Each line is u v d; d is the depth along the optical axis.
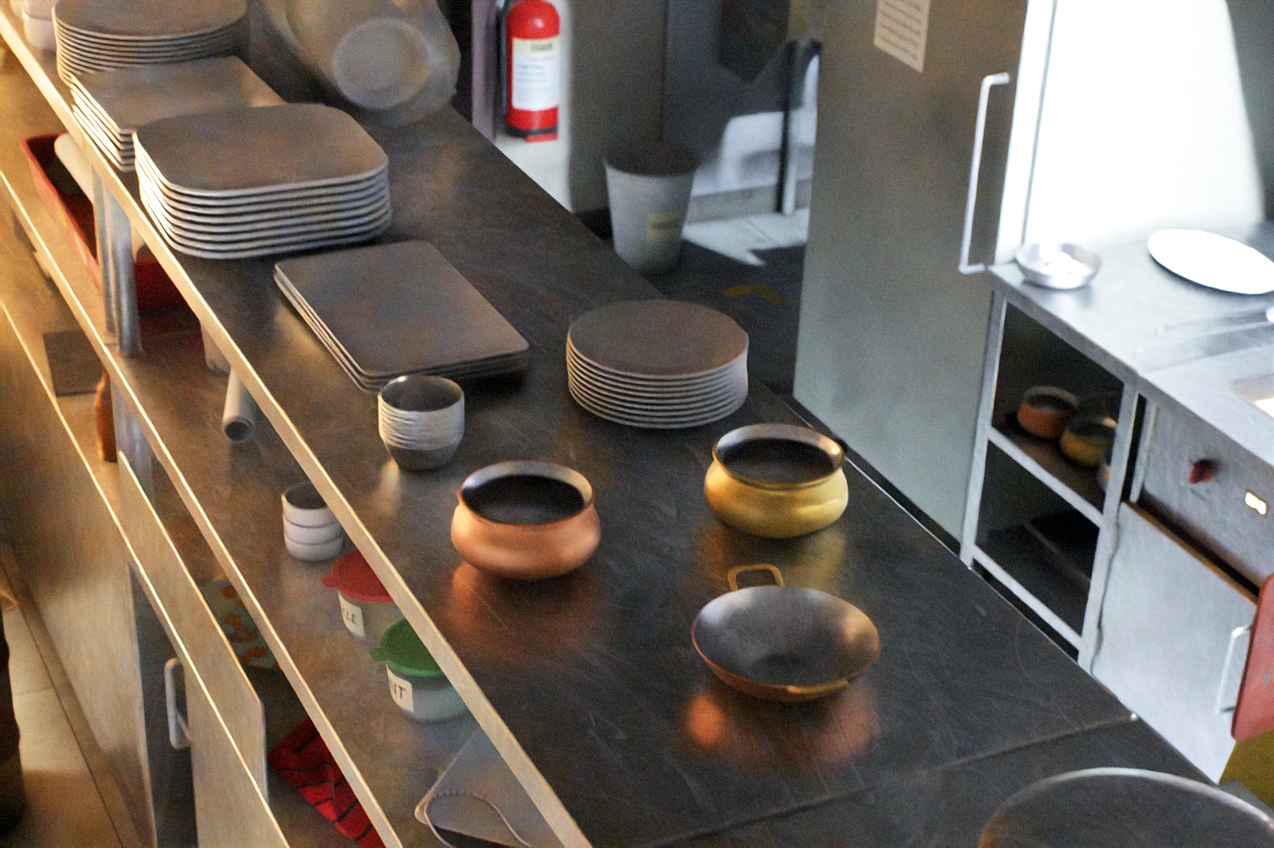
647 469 2.259
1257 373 4.028
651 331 2.392
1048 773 1.832
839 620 1.973
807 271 5.168
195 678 3.100
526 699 1.899
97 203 3.125
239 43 3.176
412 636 2.431
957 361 4.647
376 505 2.177
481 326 2.469
